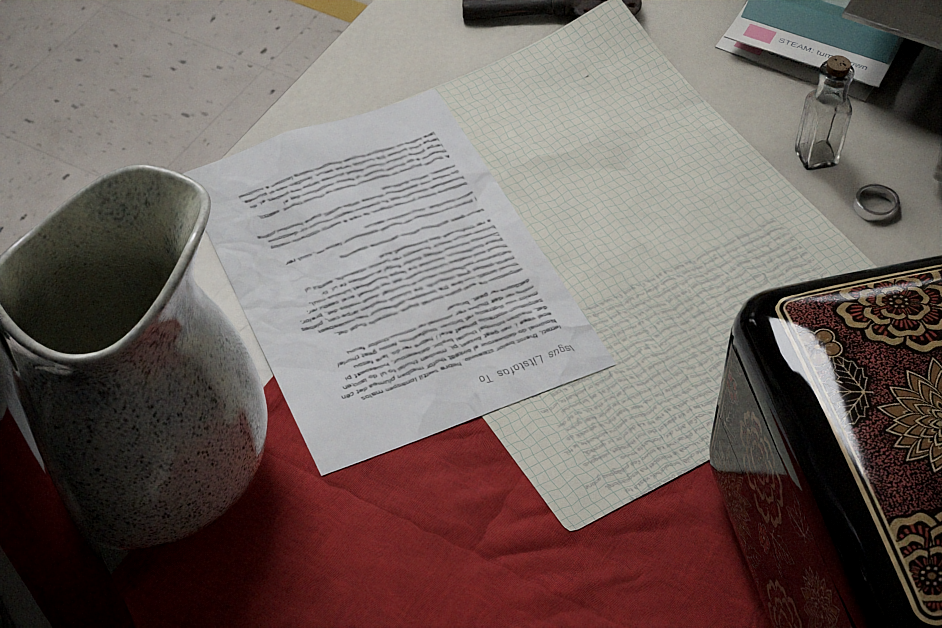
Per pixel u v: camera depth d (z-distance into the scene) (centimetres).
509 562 62.0
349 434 66.2
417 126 79.1
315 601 60.9
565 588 61.2
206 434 57.0
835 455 50.0
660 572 61.8
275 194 75.9
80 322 62.9
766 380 53.1
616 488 64.3
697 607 60.7
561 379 68.1
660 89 81.1
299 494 64.2
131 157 207.9
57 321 61.6
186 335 55.3
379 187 76.1
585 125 79.3
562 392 67.6
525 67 82.2
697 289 71.8
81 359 52.4
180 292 53.5
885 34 81.3
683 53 83.2
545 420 66.6
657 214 75.1
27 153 208.5
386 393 67.7
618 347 69.3
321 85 81.6
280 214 75.1
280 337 69.9
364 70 82.4
